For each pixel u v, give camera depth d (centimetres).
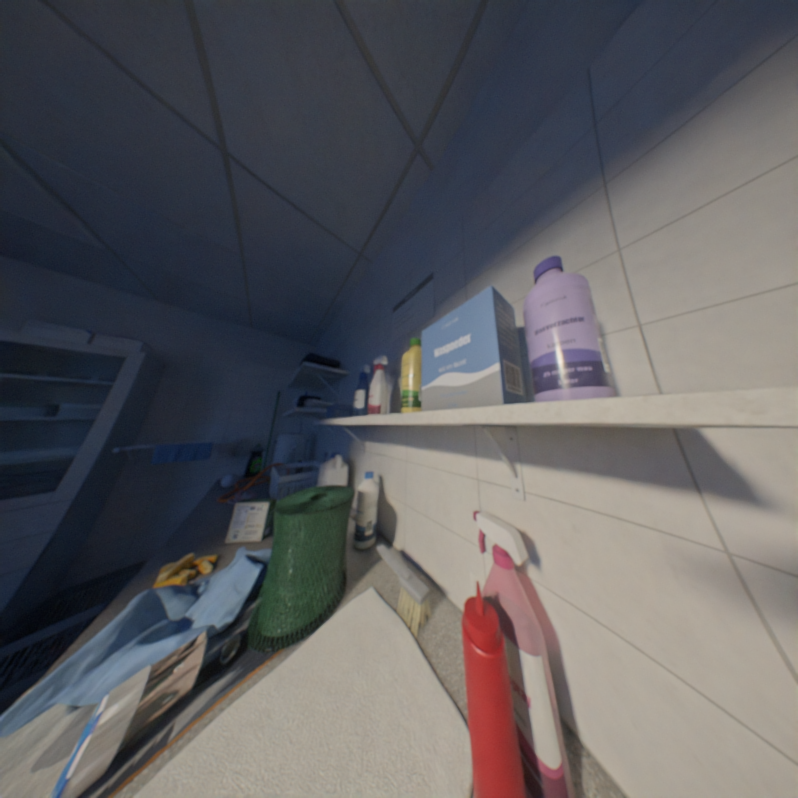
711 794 22.8
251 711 30.0
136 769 28.1
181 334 185.3
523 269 43.5
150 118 78.5
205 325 196.7
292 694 31.1
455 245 63.4
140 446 147.0
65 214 114.2
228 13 60.4
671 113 31.1
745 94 27.2
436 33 60.0
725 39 29.6
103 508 150.1
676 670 23.8
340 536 46.3
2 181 104.8
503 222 49.9
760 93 26.5
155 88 72.6
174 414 174.3
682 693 23.6
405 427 69.4
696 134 28.9
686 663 23.4
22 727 33.3
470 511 44.3
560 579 31.0
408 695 30.4
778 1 27.7
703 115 29.0
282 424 225.8
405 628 38.5
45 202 110.2
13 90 79.8
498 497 39.9
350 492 53.5
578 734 28.8
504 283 46.7
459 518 46.3
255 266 135.7
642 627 25.3
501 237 49.6
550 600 31.6
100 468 136.0
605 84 38.4
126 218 112.5
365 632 38.0
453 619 40.8
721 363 23.6
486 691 21.7
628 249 30.9
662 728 24.4
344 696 30.5
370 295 123.4
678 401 12.5
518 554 28.2
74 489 126.1
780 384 21.5
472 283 54.9
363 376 79.6
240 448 198.4
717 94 28.6
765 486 21.2
